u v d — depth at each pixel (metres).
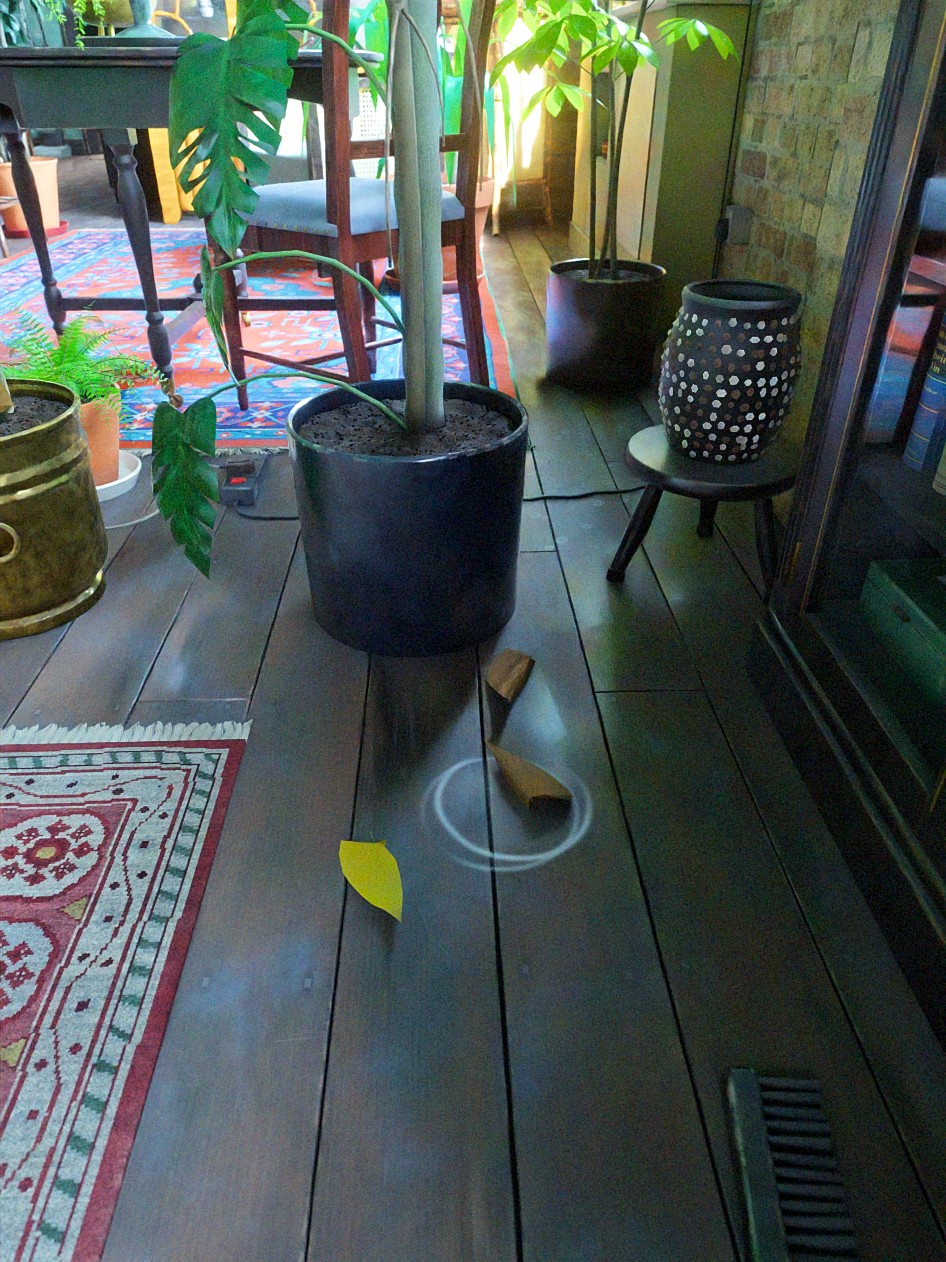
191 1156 0.655
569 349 2.181
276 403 2.111
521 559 1.457
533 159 4.276
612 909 0.848
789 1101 0.667
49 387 1.302
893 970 0.791
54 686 1.154
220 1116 0.680
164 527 1.557
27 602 1.213
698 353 1.166
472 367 2.009
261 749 1.048
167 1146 0.661
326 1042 0.732
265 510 1.618
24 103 1.711
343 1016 0.752
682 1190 0.635
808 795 0.982
